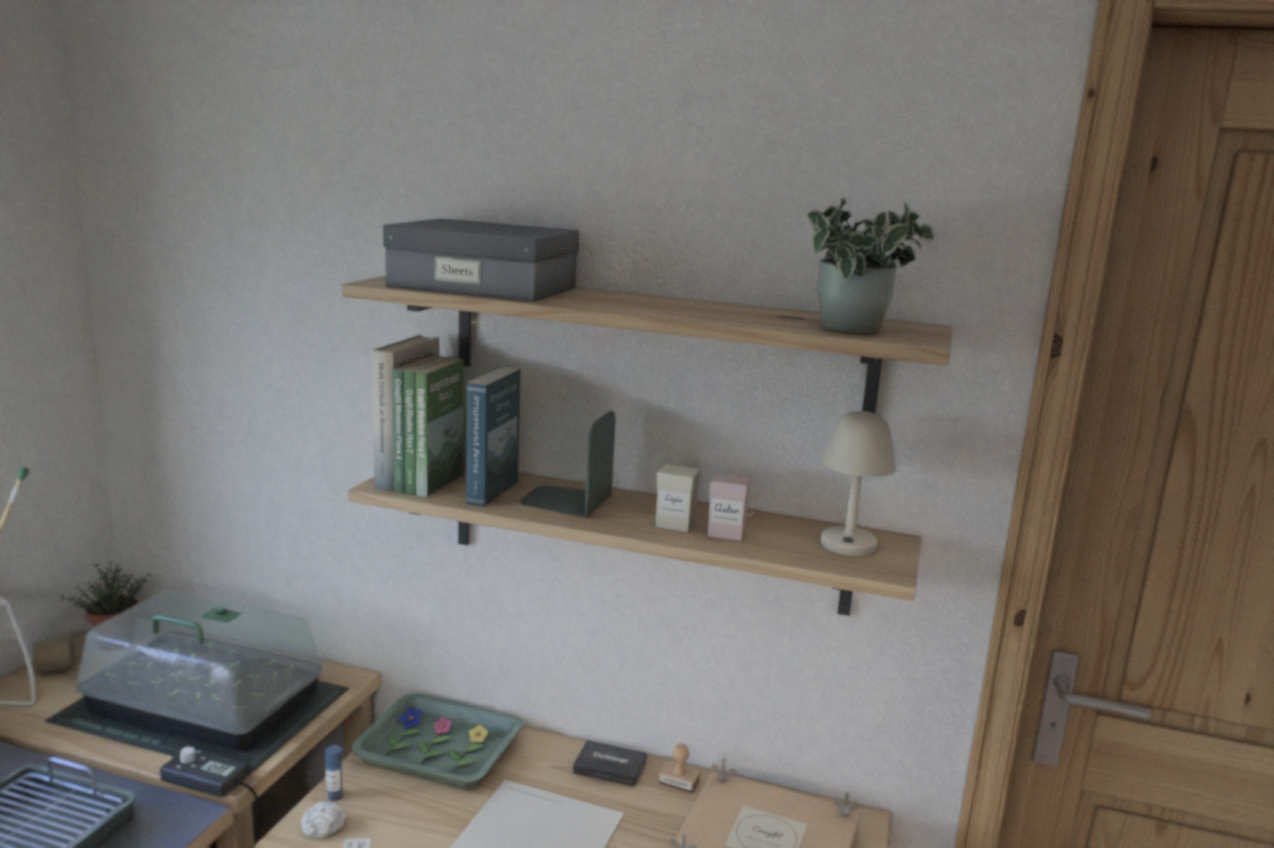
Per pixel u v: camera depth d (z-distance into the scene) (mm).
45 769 1484
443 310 1645
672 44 1428
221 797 1495
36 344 1763
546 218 1551
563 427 1633
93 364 1888
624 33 1444
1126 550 1522
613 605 1689
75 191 1797
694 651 1665
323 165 1644
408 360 1539
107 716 1675
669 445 1585
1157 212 1395
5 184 1664
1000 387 1411
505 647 1777
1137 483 1493
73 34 1725
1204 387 1436
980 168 1348
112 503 1972
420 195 1605
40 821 1422
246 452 1841
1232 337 1409
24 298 1727
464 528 1726
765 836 1468
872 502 1509
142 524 1962
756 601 1608
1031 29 1288
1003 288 1377
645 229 1508
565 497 1558
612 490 1608
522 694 1792
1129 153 1387
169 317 1816
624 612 1686
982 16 1301
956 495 1469
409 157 1594
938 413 1446
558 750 1729
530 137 1526
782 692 1635
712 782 1586
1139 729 1586
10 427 1735
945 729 1566
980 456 1444
